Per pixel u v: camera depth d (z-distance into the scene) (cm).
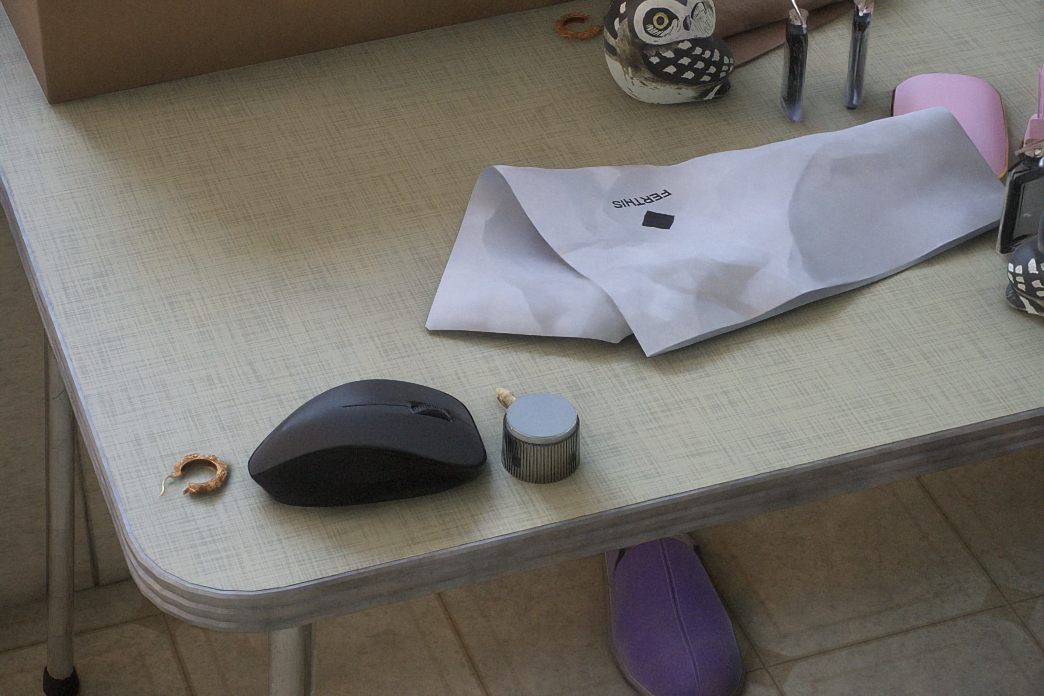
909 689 212.3
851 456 122.0
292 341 128.5
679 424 123.6
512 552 117.9
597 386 125.9
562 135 143.4
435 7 151.4
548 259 133.4
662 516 119.9
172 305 130.7
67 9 142.2
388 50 150.4
